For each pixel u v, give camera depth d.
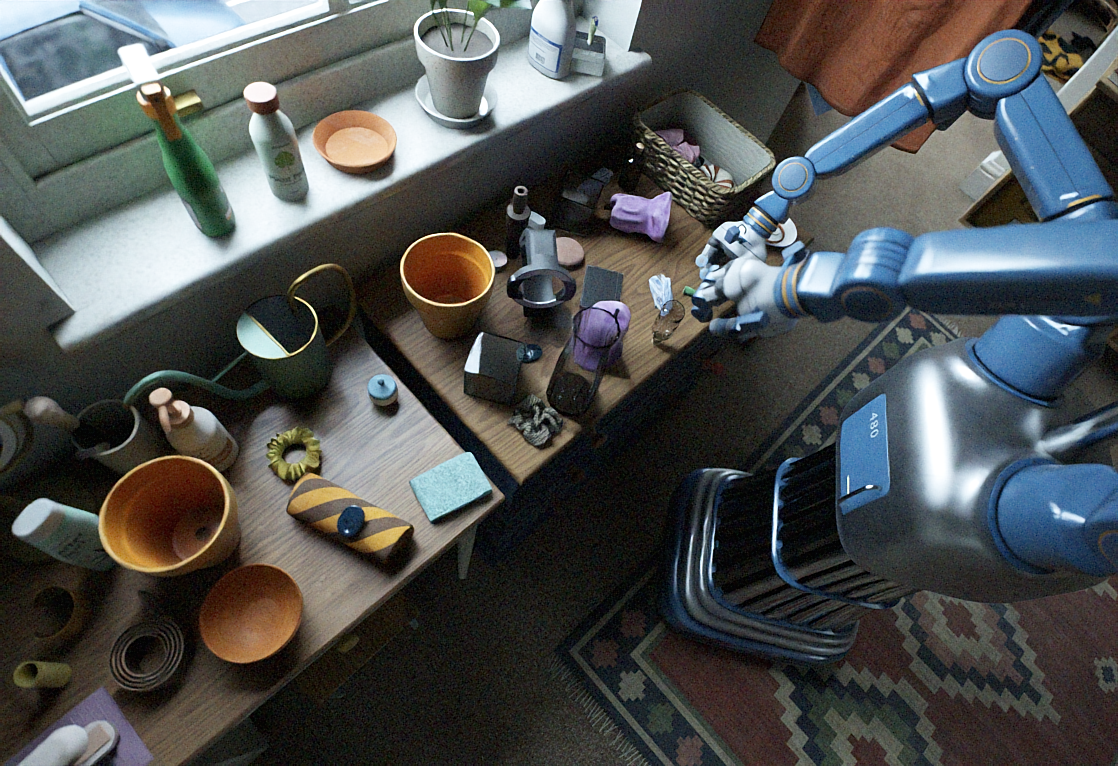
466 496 0.845
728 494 1.466
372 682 1.394
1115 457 2.102
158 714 0.683
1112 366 2.314
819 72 1.135
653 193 1.189
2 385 0.671
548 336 0.994
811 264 0.596
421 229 1.033
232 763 1.019
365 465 0.857
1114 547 0.597
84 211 0.720
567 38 0.932
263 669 0.722
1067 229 0.432
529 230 0.926
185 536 0.763
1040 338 0.766
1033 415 0.801
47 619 0.705
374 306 0.964
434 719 1.382
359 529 0.763
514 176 1.115
